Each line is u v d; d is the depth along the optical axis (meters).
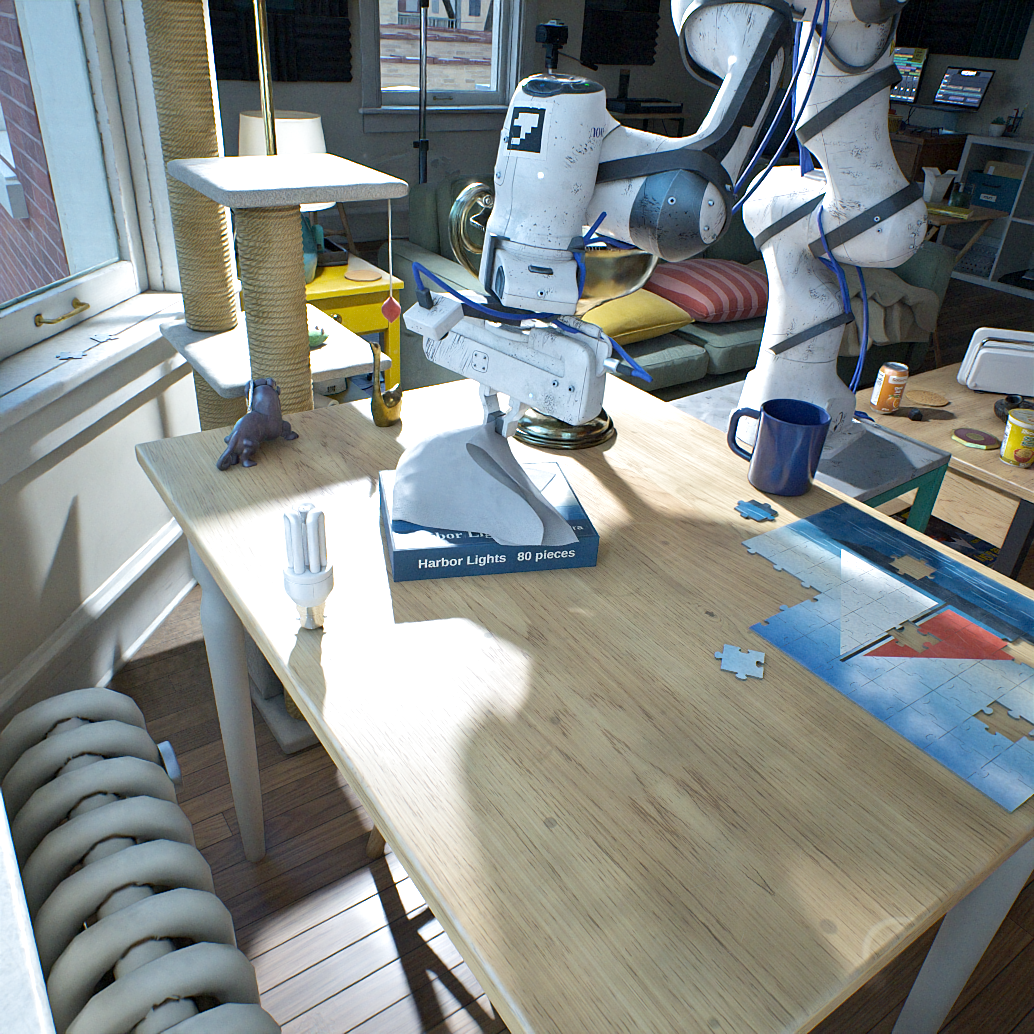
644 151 0.743
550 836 0.584
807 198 1.143
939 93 5.232
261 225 1.165
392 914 1.335
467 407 1.206
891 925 0.540
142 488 1.798
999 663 0.771
